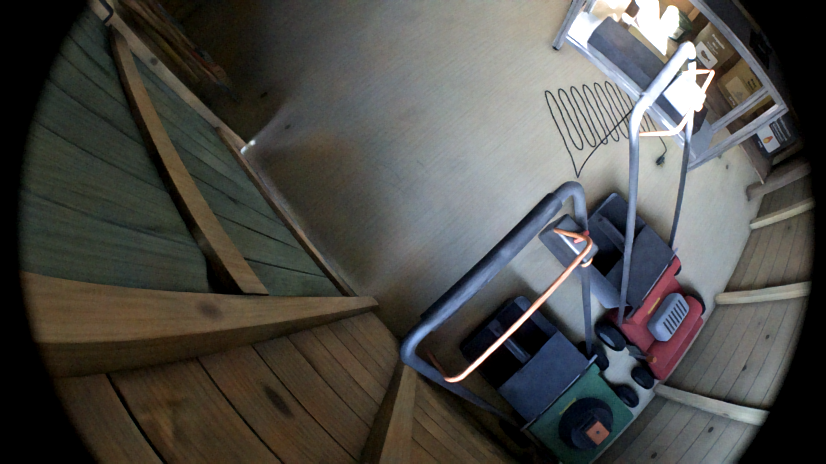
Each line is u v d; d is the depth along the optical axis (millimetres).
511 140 1576
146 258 304
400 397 588
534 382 1113
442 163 1559
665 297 1284
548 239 642
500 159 1559
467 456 751
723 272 1430
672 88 703
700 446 793
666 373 1218
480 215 1513
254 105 1641
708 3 759
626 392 1239
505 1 1746
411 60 1666
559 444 1184
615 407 1204
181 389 219
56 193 194
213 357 297
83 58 363
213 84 1680
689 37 1498
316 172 1563
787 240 1036
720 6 764
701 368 1164
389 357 1013
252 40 1729
